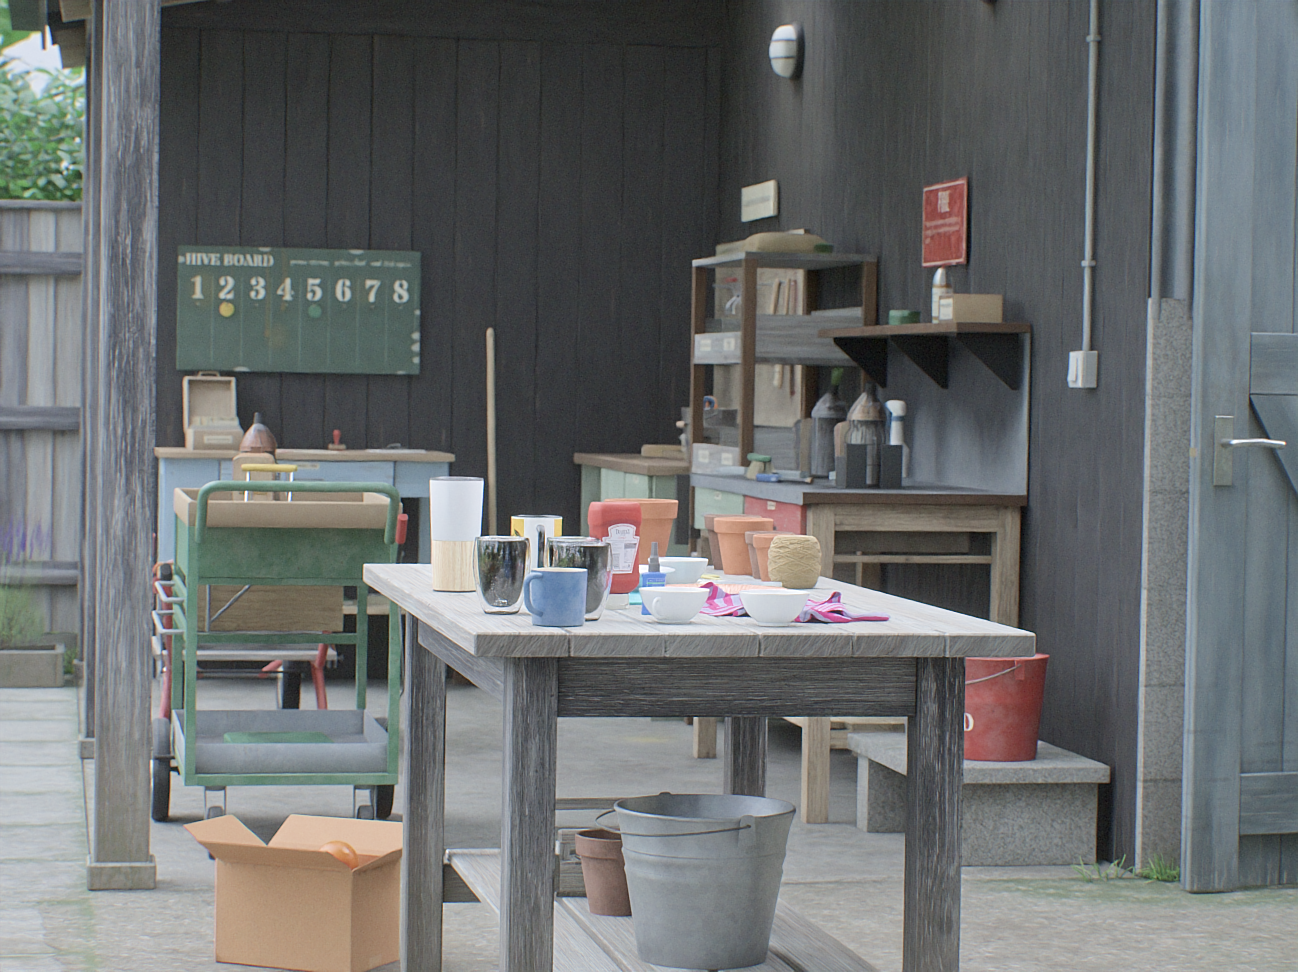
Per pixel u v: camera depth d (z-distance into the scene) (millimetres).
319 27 11702
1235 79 7033
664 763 9335
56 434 11787
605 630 4444
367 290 11743
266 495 7797
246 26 11651
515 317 11878
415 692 5775
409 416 11824
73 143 12818
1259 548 7125
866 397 8403
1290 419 7124
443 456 11334
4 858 7298
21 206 11696
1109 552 7542
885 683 4623
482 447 11870
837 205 10204
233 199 11663
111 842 6867
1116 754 7478
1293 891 7144
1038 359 8102
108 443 6837
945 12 8991
